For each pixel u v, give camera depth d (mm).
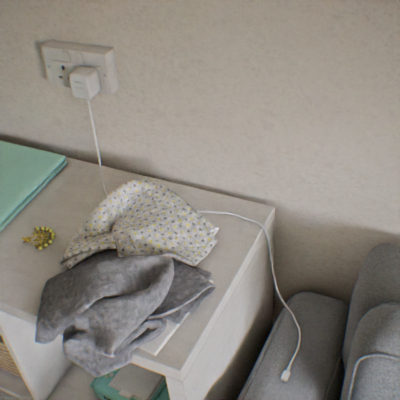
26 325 1129
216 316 950
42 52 1151
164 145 1171
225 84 1017
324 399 1003
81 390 1270
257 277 1123
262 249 1108
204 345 929
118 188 1092
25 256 1061
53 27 1098
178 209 1062
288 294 1294
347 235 1114
